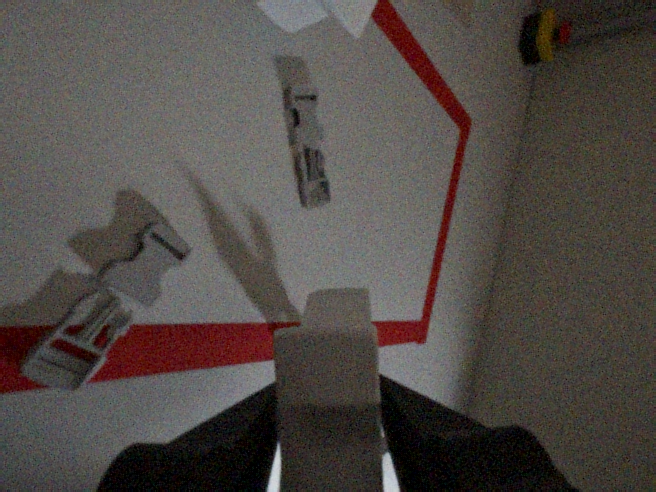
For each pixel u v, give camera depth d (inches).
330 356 4.19
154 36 7.64
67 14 6.48
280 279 11.47
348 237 13.96
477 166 23.90
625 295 24.82
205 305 9.51
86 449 7.75
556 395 26.38
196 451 2.76
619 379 24.24
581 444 24.93
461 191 22.33
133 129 7.58
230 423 3.79
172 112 8.15
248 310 10.65
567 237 27.73
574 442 25.20
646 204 24.96
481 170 24.61
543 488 2.48
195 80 8.46
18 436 6.80
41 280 6.73
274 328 11.56
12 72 6.04
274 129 10.45
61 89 6.57
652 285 23.99
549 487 2.48
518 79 28.27
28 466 6.99
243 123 9.62
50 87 6.44
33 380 6.64
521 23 26.88
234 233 9.89
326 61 11.69
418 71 16.27
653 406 22.92
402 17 14.70
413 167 17.17
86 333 7.22
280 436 4.36
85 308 7.19
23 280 6.53
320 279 13.01
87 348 7.27
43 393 7.01
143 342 8.37
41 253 6.68
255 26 9.49
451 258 22.61
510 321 29.31
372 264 15.57
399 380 19.27
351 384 4.20
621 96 27.07
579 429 25.15
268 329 11.37
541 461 2.57
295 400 4.28
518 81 28.35
